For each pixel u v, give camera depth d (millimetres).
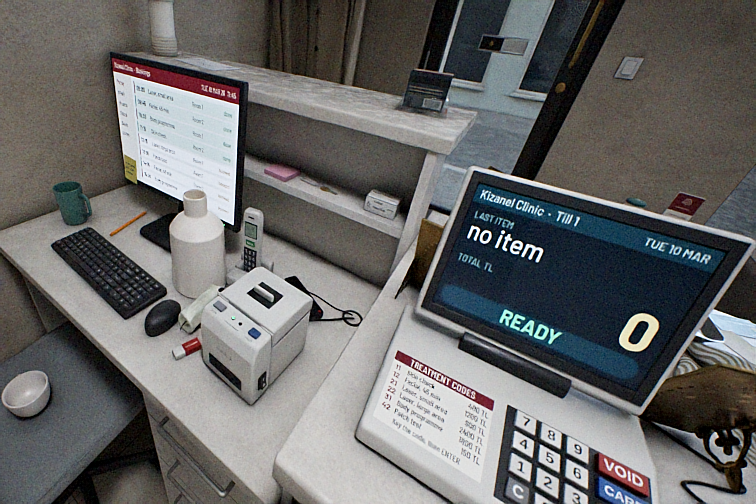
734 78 1573
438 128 609
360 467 358
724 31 1539
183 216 741
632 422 360
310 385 641
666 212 1739
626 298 338
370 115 648
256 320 568
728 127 1639
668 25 1626
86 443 833
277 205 1003
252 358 531
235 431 561
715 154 1695
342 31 1398
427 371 397
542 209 361
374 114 658
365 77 2558
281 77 924
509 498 313
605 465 321
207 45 1351
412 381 391
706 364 487
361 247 883
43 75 929
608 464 321
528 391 380
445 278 420
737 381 318
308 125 835
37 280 810
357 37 1402
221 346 578
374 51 2449
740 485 359
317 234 955
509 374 397
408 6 2220
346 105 703
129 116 929
